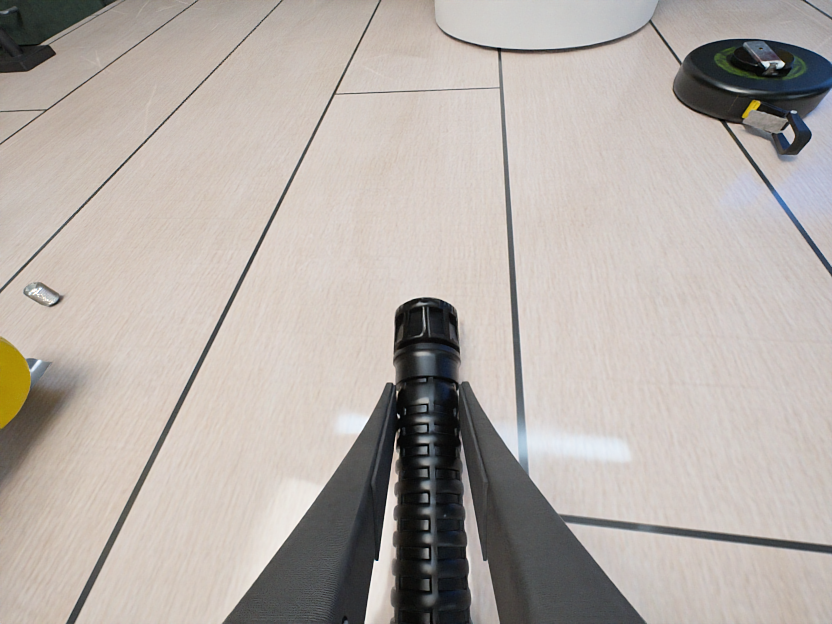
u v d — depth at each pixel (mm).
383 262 227
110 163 327
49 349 210
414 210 253
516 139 293
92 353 205
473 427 116
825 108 281
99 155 337
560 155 275
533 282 207
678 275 201
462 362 182
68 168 328
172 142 340
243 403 179
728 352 173
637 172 256
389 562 136
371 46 435
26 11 846
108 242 262
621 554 132
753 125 263
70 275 245
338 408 174
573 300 198
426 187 267
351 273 224
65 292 236
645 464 148
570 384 171
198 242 253
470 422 119
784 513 135
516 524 73
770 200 229
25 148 358
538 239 227
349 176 283
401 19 480
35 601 139
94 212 285
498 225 237
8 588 142
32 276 248
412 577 111
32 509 159
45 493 162
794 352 170
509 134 298
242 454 165
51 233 274
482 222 240
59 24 860
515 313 196
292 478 157
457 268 218
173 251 250
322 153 306
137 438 174
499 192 256
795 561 126
